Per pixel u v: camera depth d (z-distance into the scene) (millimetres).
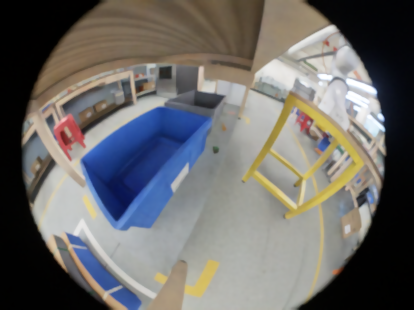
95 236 227
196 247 360
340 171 477
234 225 455
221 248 360
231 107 1217
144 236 241
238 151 895
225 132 750
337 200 424
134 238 224
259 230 423
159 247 225
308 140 1413
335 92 123
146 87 2010
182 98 783
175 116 522
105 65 215
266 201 561
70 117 420
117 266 161
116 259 193
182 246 243
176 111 499
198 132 360
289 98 259
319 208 442
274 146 1031
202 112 560
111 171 358
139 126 458
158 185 219
